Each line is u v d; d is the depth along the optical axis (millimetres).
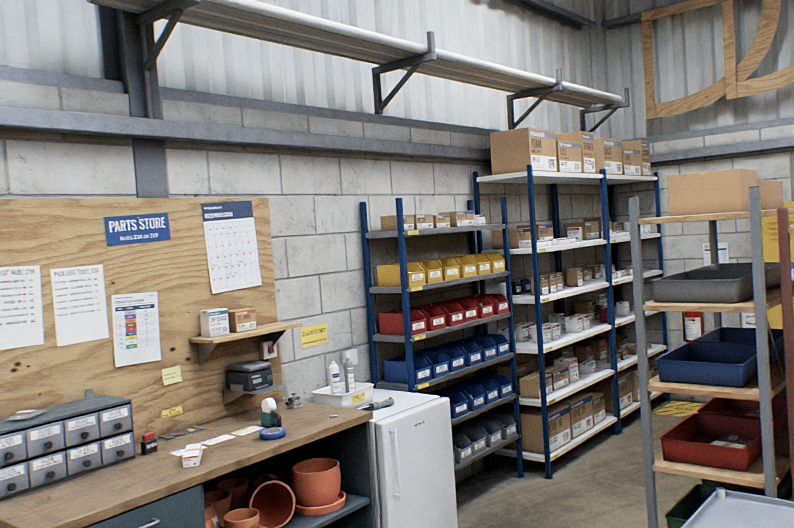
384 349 4367
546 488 4731
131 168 3113
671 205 2829
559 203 6216
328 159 4045
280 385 3404
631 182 6781
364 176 4274
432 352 4419
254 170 3634
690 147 6516
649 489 2724
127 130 3020
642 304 2696
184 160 3318
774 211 2607
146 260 3120
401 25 4917
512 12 6065
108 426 2750
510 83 5237
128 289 3051
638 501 4421
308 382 3875
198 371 3306
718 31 6478
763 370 2448
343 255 4114
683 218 2580
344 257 4120
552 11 6533
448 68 4577
